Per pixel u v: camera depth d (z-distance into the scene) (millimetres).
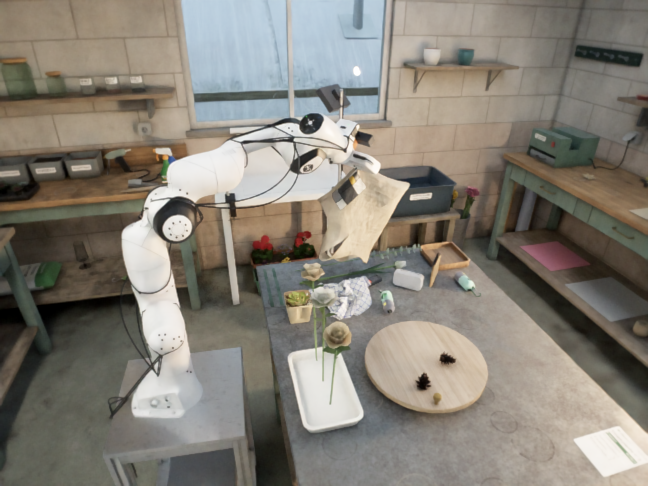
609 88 2915
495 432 1064
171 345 1130
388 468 979
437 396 1063
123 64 2517
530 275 3327
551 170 2820
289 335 1376
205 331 2713
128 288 2732
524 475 963
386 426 1079
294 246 3291
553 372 1243
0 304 2559
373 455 1008
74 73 2473
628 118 2802
